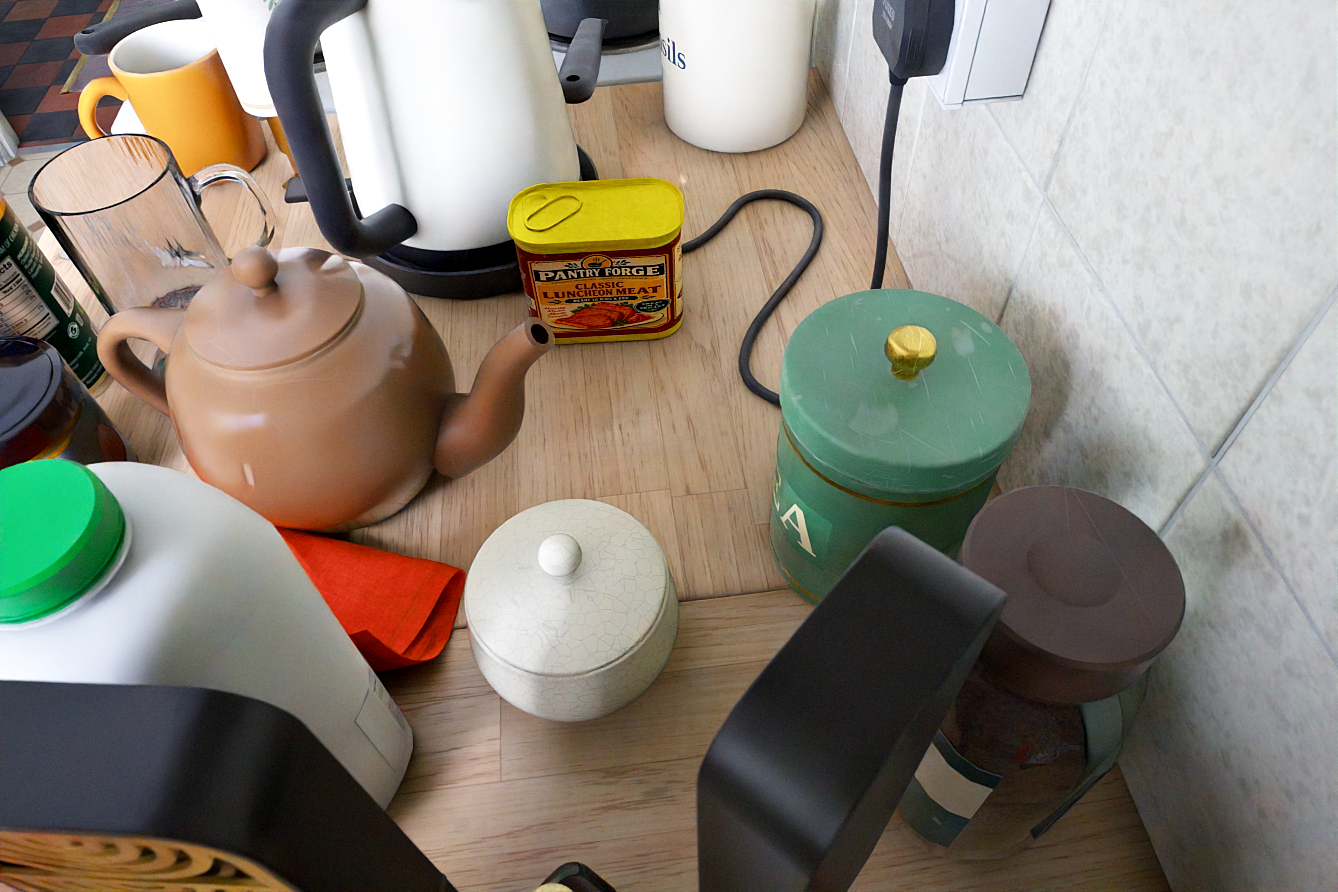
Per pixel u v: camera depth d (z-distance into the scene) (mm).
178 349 422
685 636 443
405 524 490
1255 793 303
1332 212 244
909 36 387
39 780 149
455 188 553
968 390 364
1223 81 280
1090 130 358
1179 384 320
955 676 170
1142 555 269
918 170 554
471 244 582
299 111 458
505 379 424
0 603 215
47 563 217
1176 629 255
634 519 401
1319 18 240
